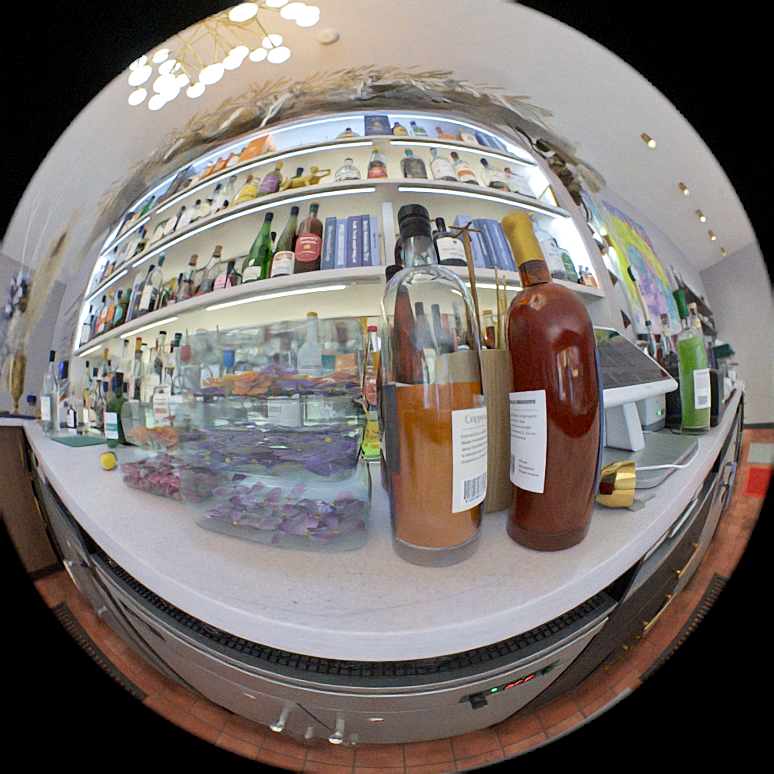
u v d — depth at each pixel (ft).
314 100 1.714
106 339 1.751
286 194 1.801
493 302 2.211
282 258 1.803
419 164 1.878
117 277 1.896
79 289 3.017
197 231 1.896
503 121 1.781
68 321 2.903
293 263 1.862
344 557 0.475
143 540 0.308
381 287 1.911
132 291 2.085
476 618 0.232
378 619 0.264
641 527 0.243
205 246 2.254
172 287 2.489
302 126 2.171
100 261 2.030
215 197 1.879
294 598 0.305
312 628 0.230
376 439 1.451
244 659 0.295
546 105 1.531
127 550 0.232
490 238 1.834
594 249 1.716
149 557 0.259
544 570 0.300
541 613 0.219
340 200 2.027
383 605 0.302
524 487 0.439
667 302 2.563
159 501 0.568
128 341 2.008
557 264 1.727
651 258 2.693
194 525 0.497
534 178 2.149
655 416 0.805
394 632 0.229
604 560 0.231
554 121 1.898
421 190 1.884
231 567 0.358
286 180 1.915
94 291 1.821
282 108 1.840
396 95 1.735
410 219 0.560
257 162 1.970
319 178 1.938
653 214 2.734
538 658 0.257
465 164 1.864
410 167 1.875
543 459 0.403
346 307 2.306
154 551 0.292
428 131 2.445
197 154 1.973
